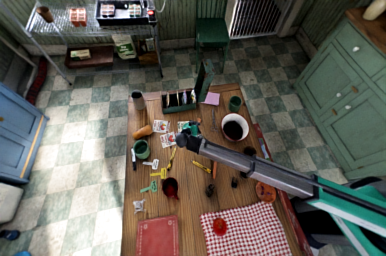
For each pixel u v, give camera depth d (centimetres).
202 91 110.3
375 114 154.7
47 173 174.2
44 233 152.5
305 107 223.4
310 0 251.0
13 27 217.9
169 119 119.8
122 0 207.0
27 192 166.5
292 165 186.9
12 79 214.4
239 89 135.2
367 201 70.8
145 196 96.0
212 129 117.4
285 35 285.8
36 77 219.2
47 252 147.0
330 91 188.2
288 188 77.3
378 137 154.8
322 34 244.1
